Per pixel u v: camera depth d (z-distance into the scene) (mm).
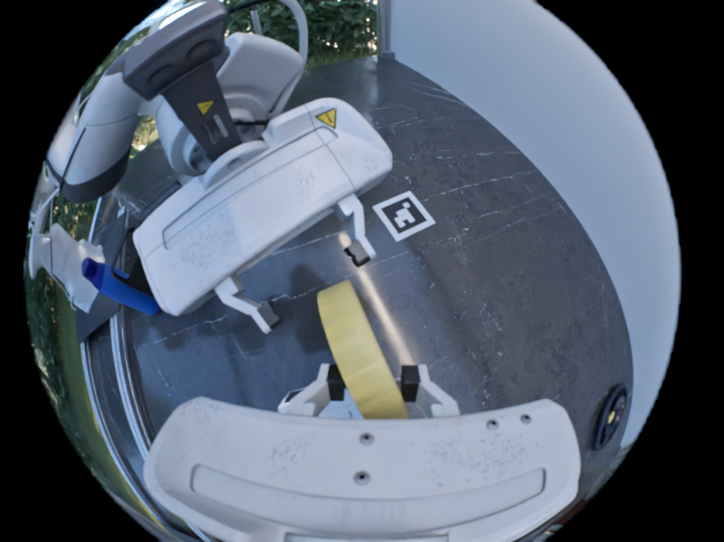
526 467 57
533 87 331
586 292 343
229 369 335
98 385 308
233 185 145
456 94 582
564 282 355
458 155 478
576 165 346
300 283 383
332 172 155
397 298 365
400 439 84
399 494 61
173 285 134
